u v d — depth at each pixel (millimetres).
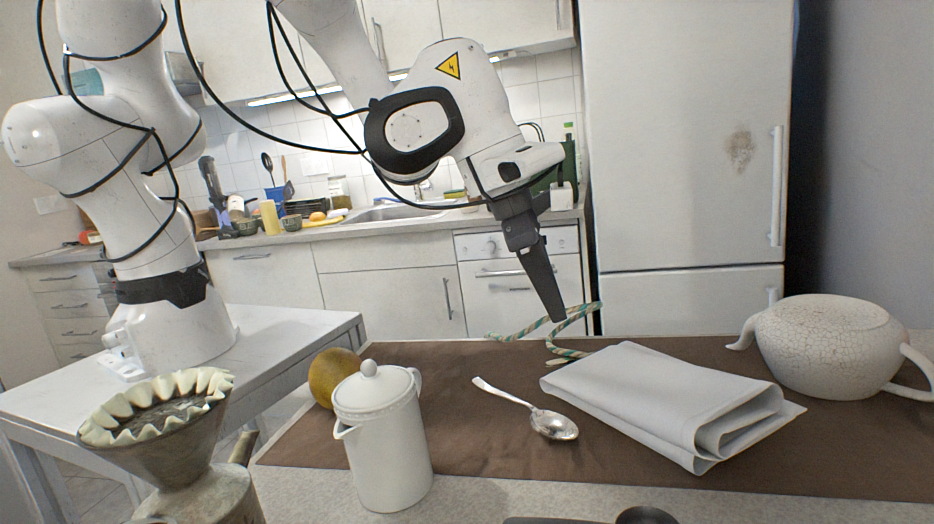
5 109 2454
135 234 678
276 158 2568
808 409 495
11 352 2414
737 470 430
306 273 2050
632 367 531
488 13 1809
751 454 446
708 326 1623
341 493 476
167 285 704
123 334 719
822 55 1444
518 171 536
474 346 745
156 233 687
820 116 1482
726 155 1460
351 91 648
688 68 1418
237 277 2145
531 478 457
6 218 2428
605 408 482
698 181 1500
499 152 567
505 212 599
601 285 1673
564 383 547
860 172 1272
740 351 621
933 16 964
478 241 1801
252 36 2063
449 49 552
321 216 2230
